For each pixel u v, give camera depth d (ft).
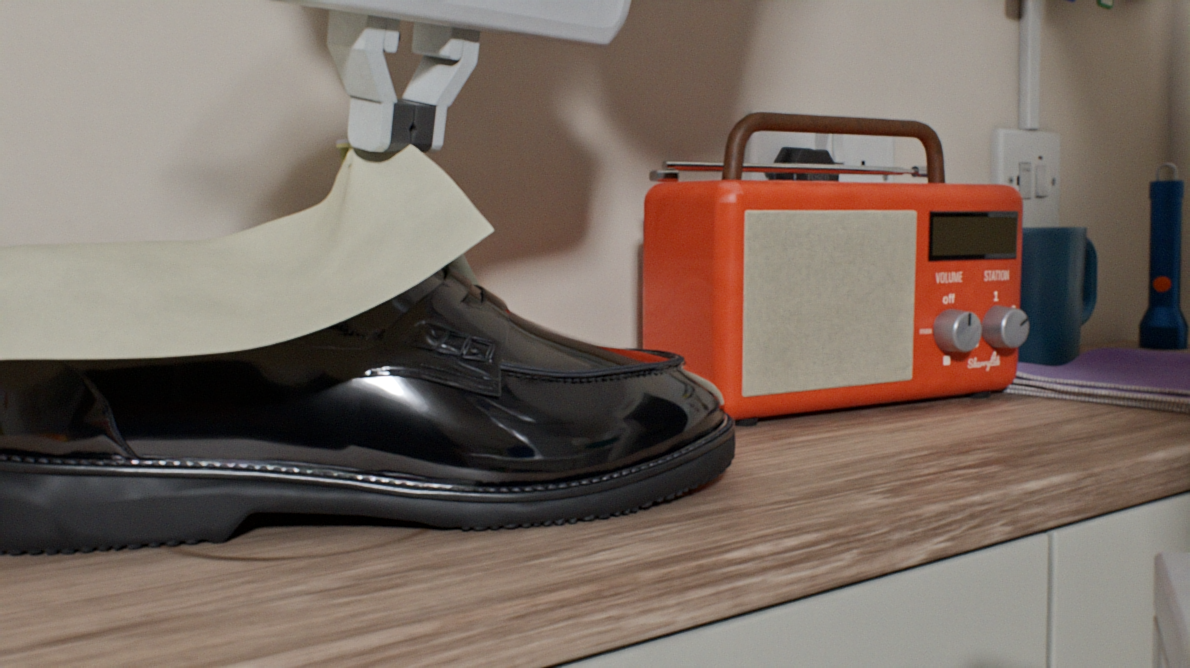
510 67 2.175
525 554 1.206
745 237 1.916
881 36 2.782
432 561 1.184
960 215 2.167
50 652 0.935
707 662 1.207
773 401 1.980
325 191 1.972
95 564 1.189
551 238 2.249
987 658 1.498
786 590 1.252
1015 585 1.526
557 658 1.077
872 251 2.059
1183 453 1.745
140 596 1.080
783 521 1.331
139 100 1.786
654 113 2.384
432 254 1.170
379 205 1.295
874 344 2.080
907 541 1.369
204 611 1.034
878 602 1.364
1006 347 2.216
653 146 2.387
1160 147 3.561
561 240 2.263
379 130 1.298
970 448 1.763
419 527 1.325
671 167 2.131
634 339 2.383
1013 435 1.870
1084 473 1.591
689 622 1.172
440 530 1.310
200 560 1.199
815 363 2.013
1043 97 3.186
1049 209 3.177
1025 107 3.098
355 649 0.955
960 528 1.429
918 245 2.122
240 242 1.420
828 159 2.539
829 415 2.101
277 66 1.912
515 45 2.180
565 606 1.079
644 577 1.136
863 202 2.045
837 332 2.033
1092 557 1.633
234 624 0.998
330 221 1.359
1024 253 2.770
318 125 1.959
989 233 2.210
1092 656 1.647
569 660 1.121
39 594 1.090
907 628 1.398
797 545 1.259
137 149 1.788
